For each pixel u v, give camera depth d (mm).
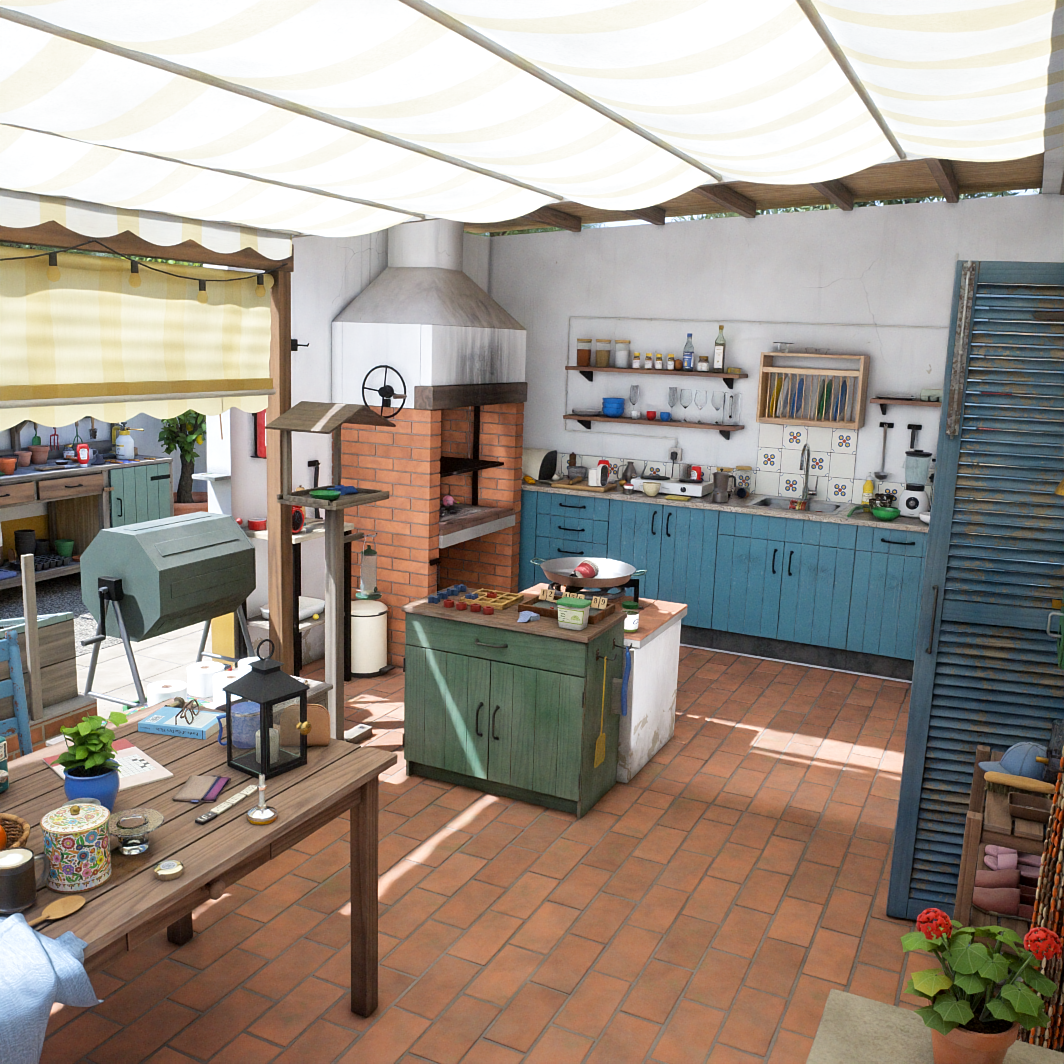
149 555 4167
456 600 4217
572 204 6136
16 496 6404
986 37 1841
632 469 6619
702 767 4471
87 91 2016
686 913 3302
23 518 7157
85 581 4348
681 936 3170
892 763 4572
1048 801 2640
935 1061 1396
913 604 5575
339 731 4458
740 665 5921
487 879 3469
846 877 3561
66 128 2210
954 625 3108
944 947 1412
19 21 1713
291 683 2509
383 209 3794
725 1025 2754
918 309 5876
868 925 3266
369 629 5426
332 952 3021
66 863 1922
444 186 3241
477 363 5726
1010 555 3027
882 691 5554
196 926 3121
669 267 6479
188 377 3923
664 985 2921
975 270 2916
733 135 2539
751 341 6324
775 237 6166
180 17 1614
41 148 2522
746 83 2139
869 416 6085
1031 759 2824
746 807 4088
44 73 1897
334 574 4311
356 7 1724
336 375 5561
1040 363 2924
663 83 2076
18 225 3092
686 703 5259
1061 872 2387
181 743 2668
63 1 1523
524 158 2787
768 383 6080
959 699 3145
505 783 4035
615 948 3096
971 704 3132
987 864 2926
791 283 6166
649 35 1788
